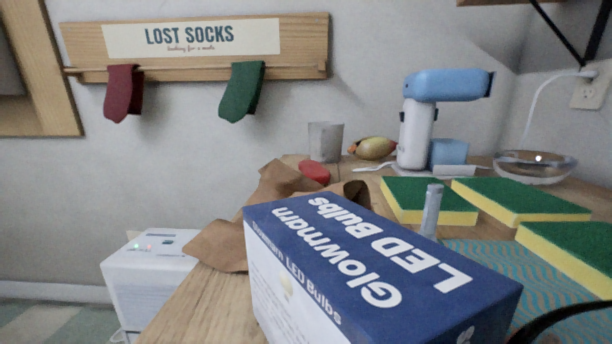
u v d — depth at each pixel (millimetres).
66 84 887
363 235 139
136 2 788
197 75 829
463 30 738
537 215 341
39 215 1109
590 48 545
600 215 380
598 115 530
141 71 815
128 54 825
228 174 962
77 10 810
